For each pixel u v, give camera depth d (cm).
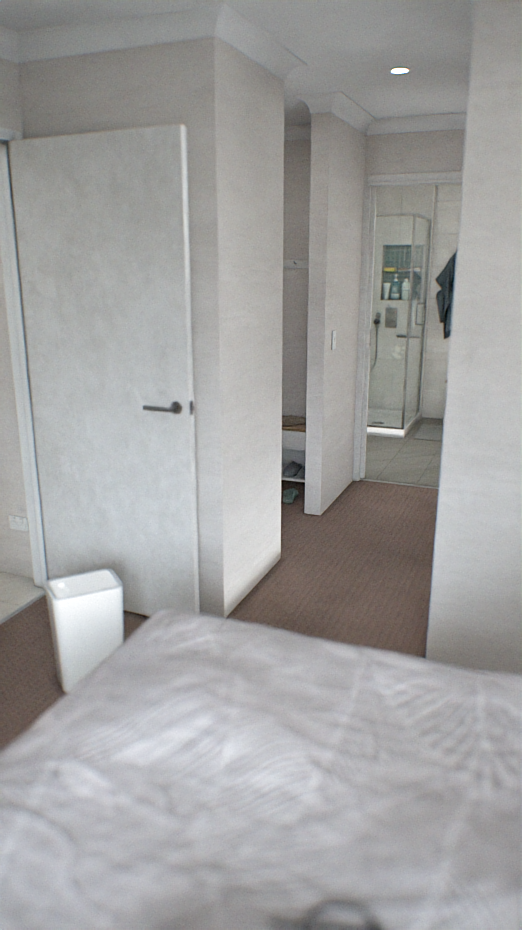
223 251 275.6
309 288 408.9
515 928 97.3
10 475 344.4
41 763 137.0
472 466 255.7
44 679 270.8
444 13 250.2
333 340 427.3
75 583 261.7
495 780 133.1
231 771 134.1
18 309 305.6
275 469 358.4
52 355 300.8
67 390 302.4
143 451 293.9
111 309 282.1
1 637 301.1
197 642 180.1
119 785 133.0
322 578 356.9
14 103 284.5
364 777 133.5
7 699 258.4
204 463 299.5
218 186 265.6
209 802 128.1
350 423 491.4
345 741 144.1
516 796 128.9
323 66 319.6
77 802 128.6
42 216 284.3
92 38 266.1
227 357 289.8
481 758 139.3
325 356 418.4
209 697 150.7
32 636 301.9
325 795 128.8
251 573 342.5
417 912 100.5
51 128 285.3
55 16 252.7
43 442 316.0
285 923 101.1
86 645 259.7
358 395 496.6
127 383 288.3
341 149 404.1
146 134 255.8
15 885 111.4
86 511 316.0
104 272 278.9
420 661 174.8
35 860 116.1
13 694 261.4
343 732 147.0
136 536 307.6
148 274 270.8
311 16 253.6
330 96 371.9
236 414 304.7
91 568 323.9
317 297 408.5
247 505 328.0
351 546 396.8
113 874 113.1
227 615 319.8
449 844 111.7
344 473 490.8
